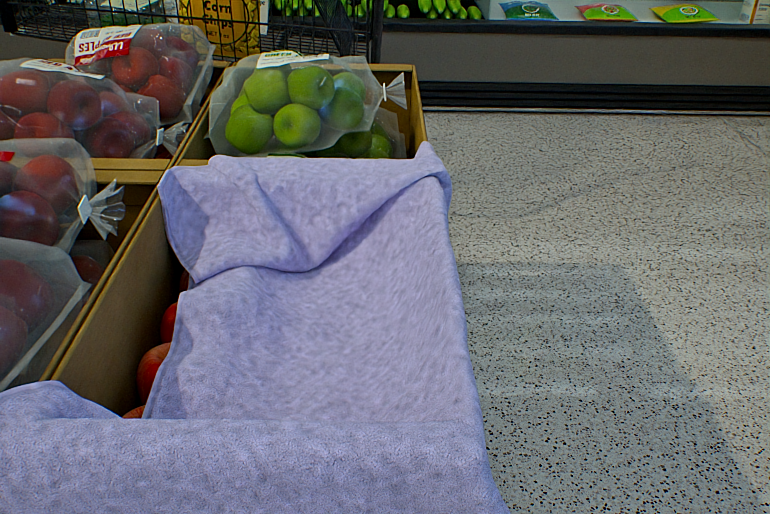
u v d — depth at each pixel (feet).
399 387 2.352
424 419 2.020
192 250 3.023
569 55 10.439
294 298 2.940
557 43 10.353
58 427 1.780
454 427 1.818
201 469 1.738
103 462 1.729
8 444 1.736
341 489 1.762
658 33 10.216
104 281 2.404
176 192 3.052
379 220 3.094
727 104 10.725
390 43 10.325
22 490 1.734
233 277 2.822
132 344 2.604
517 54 10.423
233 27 5.720
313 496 1.769
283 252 2.975
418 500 1.789
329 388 2.480
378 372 2.503
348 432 1.788
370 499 1.784
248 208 3.059
